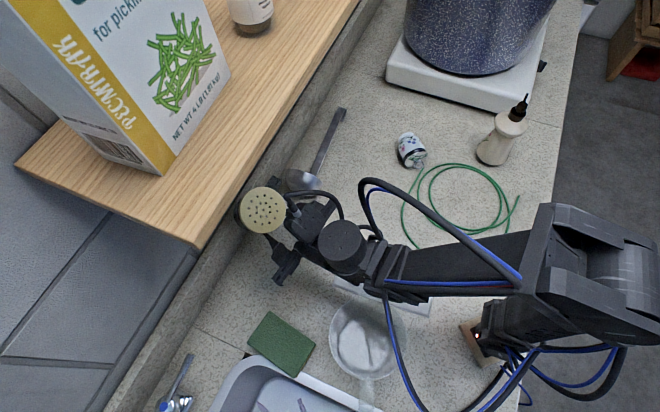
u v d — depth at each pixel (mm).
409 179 814
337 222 477
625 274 292
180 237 264
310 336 658
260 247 744
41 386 414
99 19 198
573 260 311
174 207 275
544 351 447
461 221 761
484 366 616
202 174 289
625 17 2178
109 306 474
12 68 209
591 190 1790
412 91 943
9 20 166
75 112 234
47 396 427
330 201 608
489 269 338
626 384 1382
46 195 340
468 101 881
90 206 391
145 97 246
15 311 351
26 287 354
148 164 273
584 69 2192
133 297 514
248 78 339
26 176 317
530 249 296
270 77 339
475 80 841
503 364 628
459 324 662
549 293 274
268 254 736
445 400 604
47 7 171
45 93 224
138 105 242
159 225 268
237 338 660
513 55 796
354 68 990
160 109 263
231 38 368
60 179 290
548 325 388
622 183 1805
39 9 168
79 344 447
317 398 781
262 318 676
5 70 275
